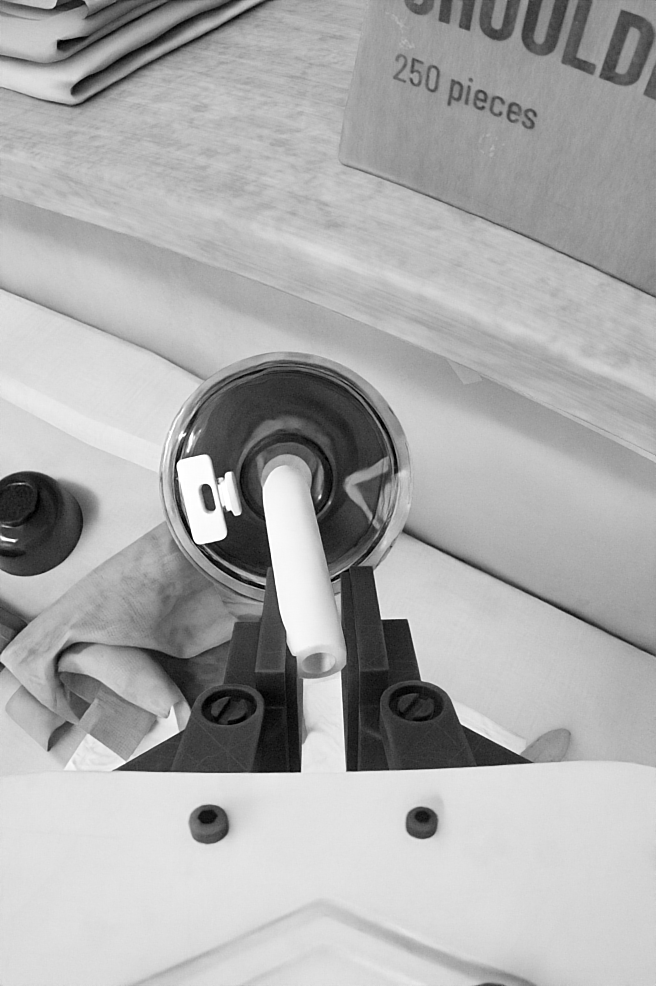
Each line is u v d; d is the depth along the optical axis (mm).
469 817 67
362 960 53
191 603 636
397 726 102
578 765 74
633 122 129
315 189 183
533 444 542
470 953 52
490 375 174
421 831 64
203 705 109
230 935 55
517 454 563
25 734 617
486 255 171
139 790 72
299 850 64
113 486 758
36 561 684
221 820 66
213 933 55
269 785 73
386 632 136
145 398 637
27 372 653
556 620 688
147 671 557
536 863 61
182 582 619
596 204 152
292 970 53
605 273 170
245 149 194
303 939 54
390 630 136
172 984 51
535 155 151
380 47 153
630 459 495
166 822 68
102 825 67
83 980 50
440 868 61
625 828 64
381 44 152
